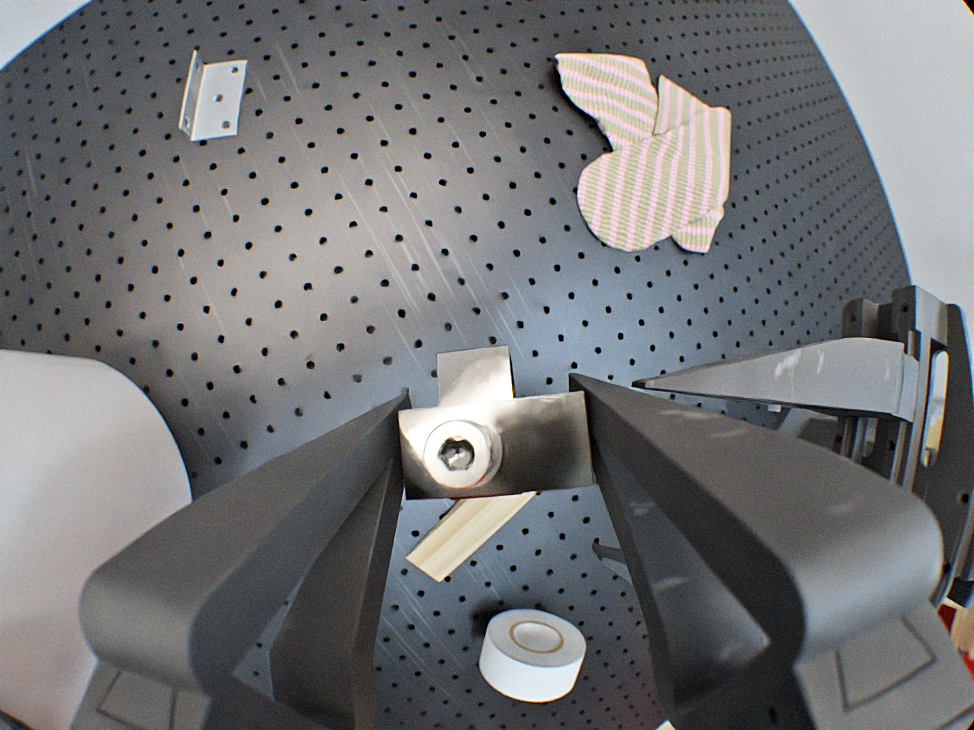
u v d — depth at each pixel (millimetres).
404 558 307
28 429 121
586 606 346
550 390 327
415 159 296
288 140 274
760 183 376
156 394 261
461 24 297
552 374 327
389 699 309
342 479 64
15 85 199
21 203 218
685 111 342
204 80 252
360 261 291
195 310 266
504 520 311
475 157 306
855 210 427
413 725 315
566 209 324
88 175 235
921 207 404
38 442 124
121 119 238
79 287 240
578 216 327
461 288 308
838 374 82
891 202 453
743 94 371
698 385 96
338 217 286
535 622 312
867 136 434
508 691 256
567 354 329
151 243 254
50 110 216
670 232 339
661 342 349
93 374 212
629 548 69
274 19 262
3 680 57
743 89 371
